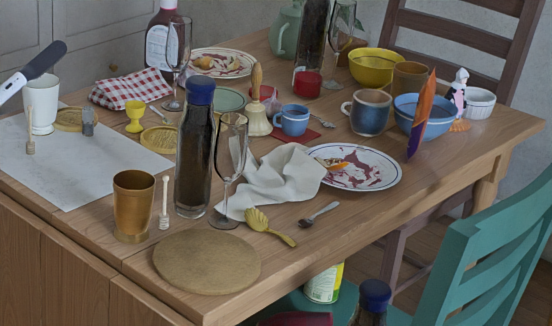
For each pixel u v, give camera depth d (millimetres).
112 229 1670
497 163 2163
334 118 2112
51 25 3447
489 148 2007
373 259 2948
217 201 1770
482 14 2895
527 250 1628
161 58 2242
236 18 3664
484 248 1412
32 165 1865
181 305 1498
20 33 3370
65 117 2045
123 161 1894
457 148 2002
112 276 1591
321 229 1697
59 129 2004
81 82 3672
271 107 2073
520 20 2357
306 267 1742
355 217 1738
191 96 1592
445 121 1967
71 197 1761
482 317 1604
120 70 3800
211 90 1584
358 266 2911
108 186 1802
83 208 1730
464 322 1556
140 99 2136
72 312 1715
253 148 1968
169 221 1701
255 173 1824
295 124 1987
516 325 2687
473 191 2240
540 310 2755
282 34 2372
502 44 2410
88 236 1647
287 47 2378
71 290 1693
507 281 1656
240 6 3628
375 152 1931
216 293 1506
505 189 3025
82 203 1743
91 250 1649
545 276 2907
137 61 3849
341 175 1861
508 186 3014
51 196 1761
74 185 1801
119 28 3700
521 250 1586
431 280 1400
